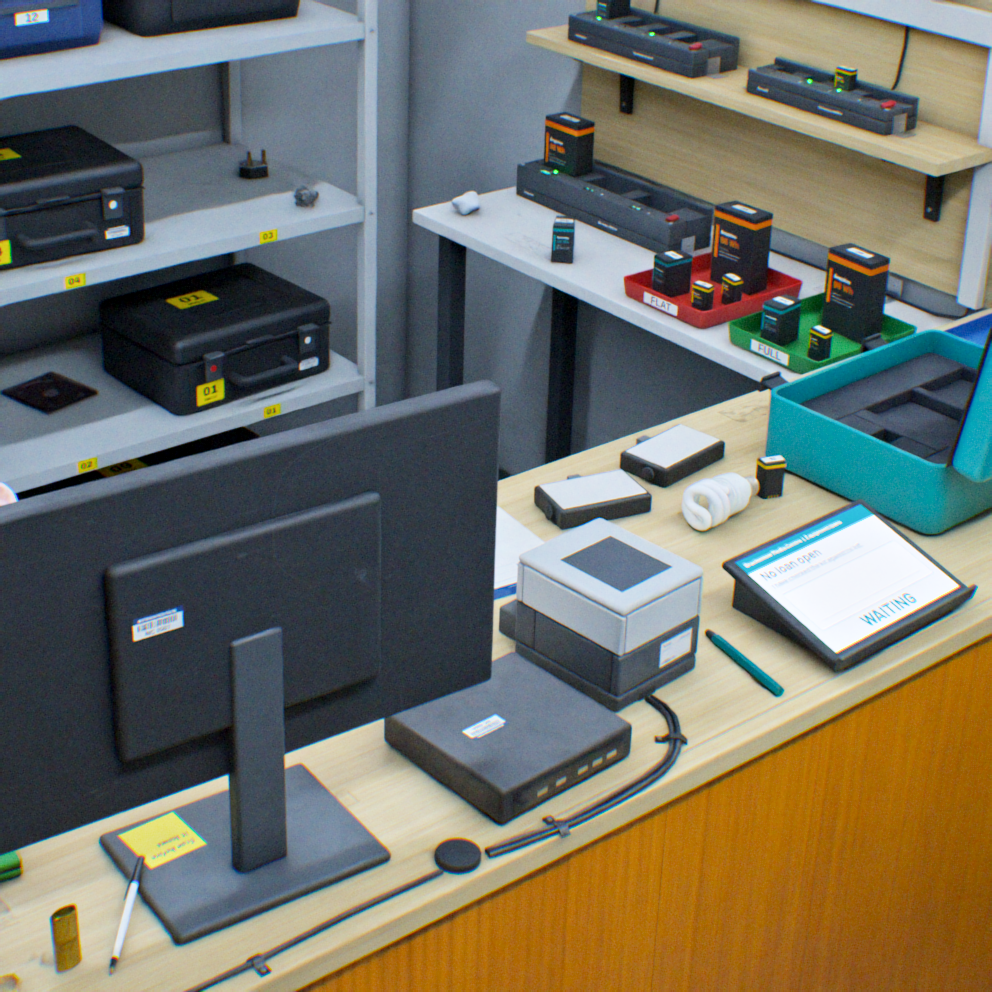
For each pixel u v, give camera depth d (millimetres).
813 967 2181
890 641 2072
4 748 1502
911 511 2323
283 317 3637
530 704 1892
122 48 3241
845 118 3075
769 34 3333
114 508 1484
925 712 2145
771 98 3195
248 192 3660
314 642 1637
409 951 1689
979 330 2931
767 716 1956
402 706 1747
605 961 1897
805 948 2153
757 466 2403
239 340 3577
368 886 1688
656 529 2325
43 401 3582
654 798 1844
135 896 1664
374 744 1891
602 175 3615
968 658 2167
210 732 1605
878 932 2255
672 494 2413
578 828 1780
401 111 4263
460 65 4082
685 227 3386
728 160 3489
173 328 3547
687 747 1902
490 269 4170
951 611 2161
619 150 3722
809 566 2137
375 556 1644
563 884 1805
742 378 3615
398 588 1692
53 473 3347
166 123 3876
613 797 1817
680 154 3587
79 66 3125
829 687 2009
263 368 3641
